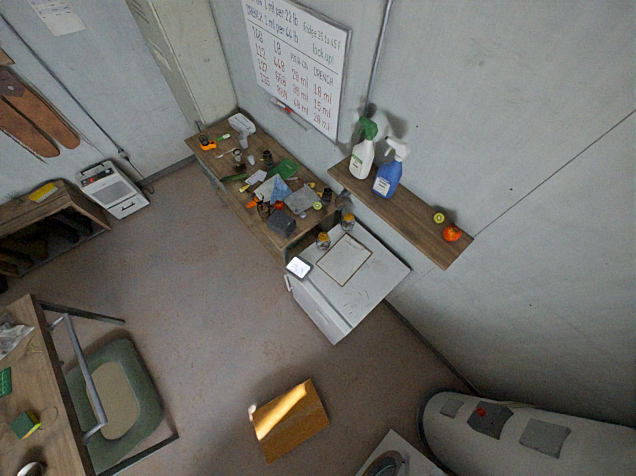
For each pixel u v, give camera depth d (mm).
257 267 2353
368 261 1486
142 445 1685
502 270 1002
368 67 929
